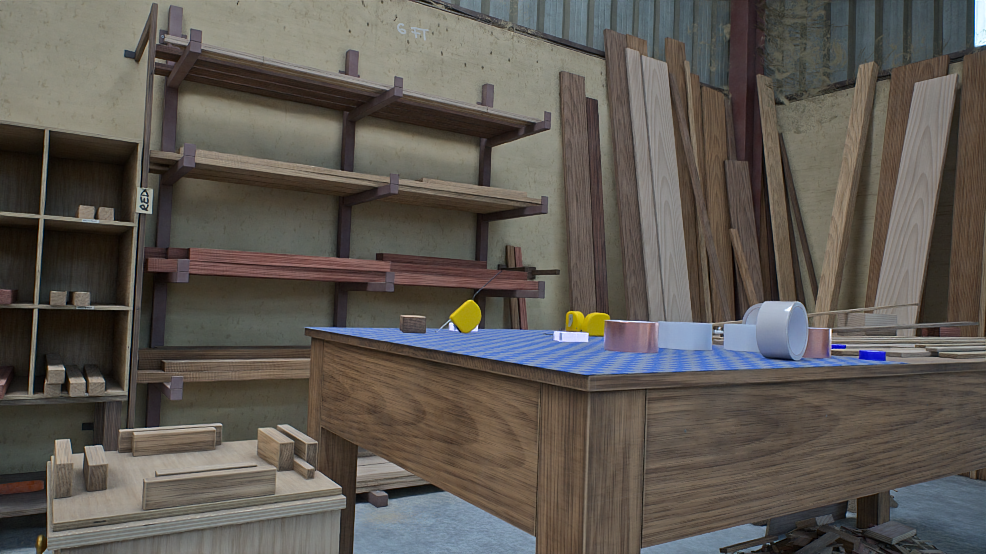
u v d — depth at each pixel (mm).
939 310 4210
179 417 2988
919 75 4344
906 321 3853
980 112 4024
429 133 3685
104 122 2840
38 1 2718
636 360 965
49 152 2647
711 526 872
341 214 3352
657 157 4437
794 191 5053
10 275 2653
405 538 2485
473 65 3843
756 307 1442
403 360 1153
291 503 1036
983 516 3046
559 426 800
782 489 955
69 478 985
